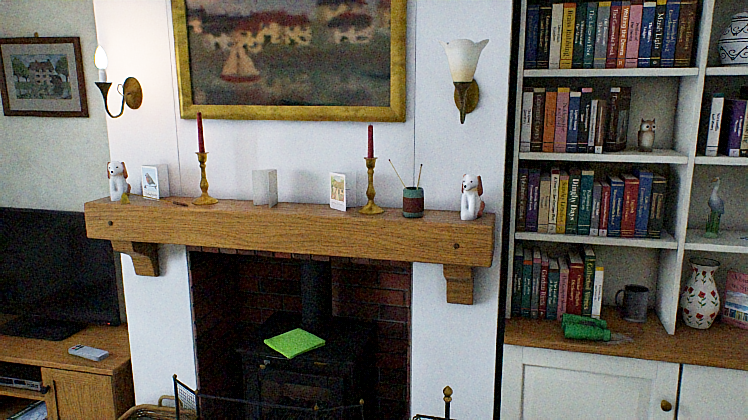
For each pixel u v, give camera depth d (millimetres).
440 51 1814
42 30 2612
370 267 2423
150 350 2346
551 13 1870
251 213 1889
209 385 2398
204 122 2069
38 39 2602
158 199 1995
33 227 2589
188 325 2274
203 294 2312
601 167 2120
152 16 2031
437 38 1808
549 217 2005
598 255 2134
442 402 2072
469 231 1720
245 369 2234
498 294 1938
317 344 2210
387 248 1796
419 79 1849
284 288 2548
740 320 2017
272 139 2018
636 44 1825
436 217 1808
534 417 1997
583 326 1910
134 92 2091
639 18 1808
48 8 2581
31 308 2692
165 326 2302
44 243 2593
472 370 2017
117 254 2774
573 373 1936
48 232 2574
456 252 1744
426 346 2041
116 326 2749
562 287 2047
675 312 1945
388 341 2477
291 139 2001
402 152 1913
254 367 2196
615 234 1961
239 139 2050
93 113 2640
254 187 1979
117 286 2814
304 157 2003
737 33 1790
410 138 1897
